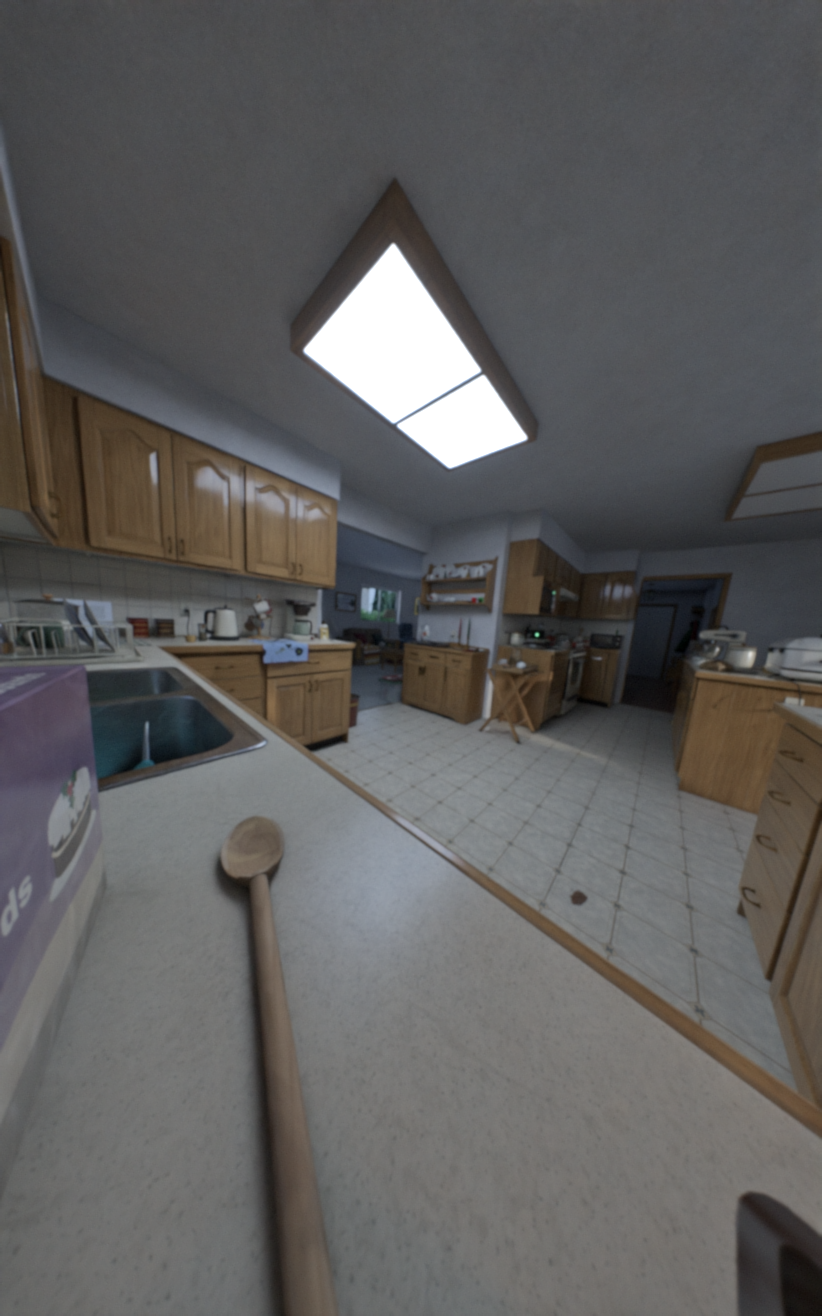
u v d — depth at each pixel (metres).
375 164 0.817
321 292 1.112
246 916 0.198
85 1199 0.101
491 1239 0.099
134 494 1.534
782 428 1.700
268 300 1.192
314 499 2.267
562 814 1.754
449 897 0.222
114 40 0.662
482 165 0.806
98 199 0.927
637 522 3.235
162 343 1.421
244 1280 0.090
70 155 0.839
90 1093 0.123
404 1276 0.092
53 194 0.922
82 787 0.177
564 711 3.716
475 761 2.366
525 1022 0.154
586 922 1.107
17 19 0.646
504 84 0.684
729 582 3.817
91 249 1.060
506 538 3.183
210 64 0.684
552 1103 0.128
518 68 0.663
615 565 4.397
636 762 2.553
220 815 0.293
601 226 0.910
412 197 0.876
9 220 0.760
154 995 0.155
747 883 1.084
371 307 1.107
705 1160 0.117
